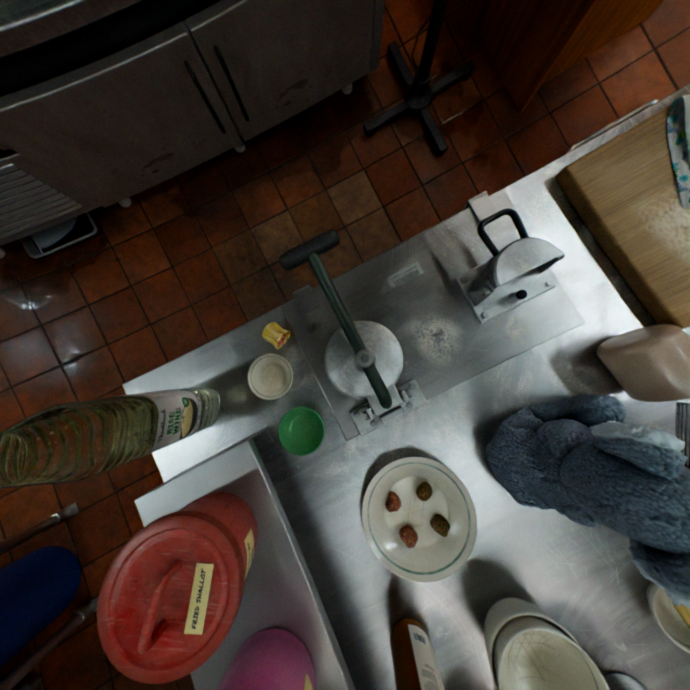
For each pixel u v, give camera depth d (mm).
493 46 1356
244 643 364
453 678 436
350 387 432
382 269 477
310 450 448
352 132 1389
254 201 1382
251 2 930
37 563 1203
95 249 1390
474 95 1376
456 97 1379
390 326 469
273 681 311
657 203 452
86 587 1278
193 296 1357
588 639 434
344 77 1257
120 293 1371
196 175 1401
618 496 294
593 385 458
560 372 461
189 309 1354
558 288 463
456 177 1352
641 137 460
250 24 969
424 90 1283
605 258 472
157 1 883
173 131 1130
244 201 1384
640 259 446
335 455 464
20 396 1349
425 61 1186
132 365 1341
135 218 1395
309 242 401
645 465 285
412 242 478
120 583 296
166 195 1400
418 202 1350
